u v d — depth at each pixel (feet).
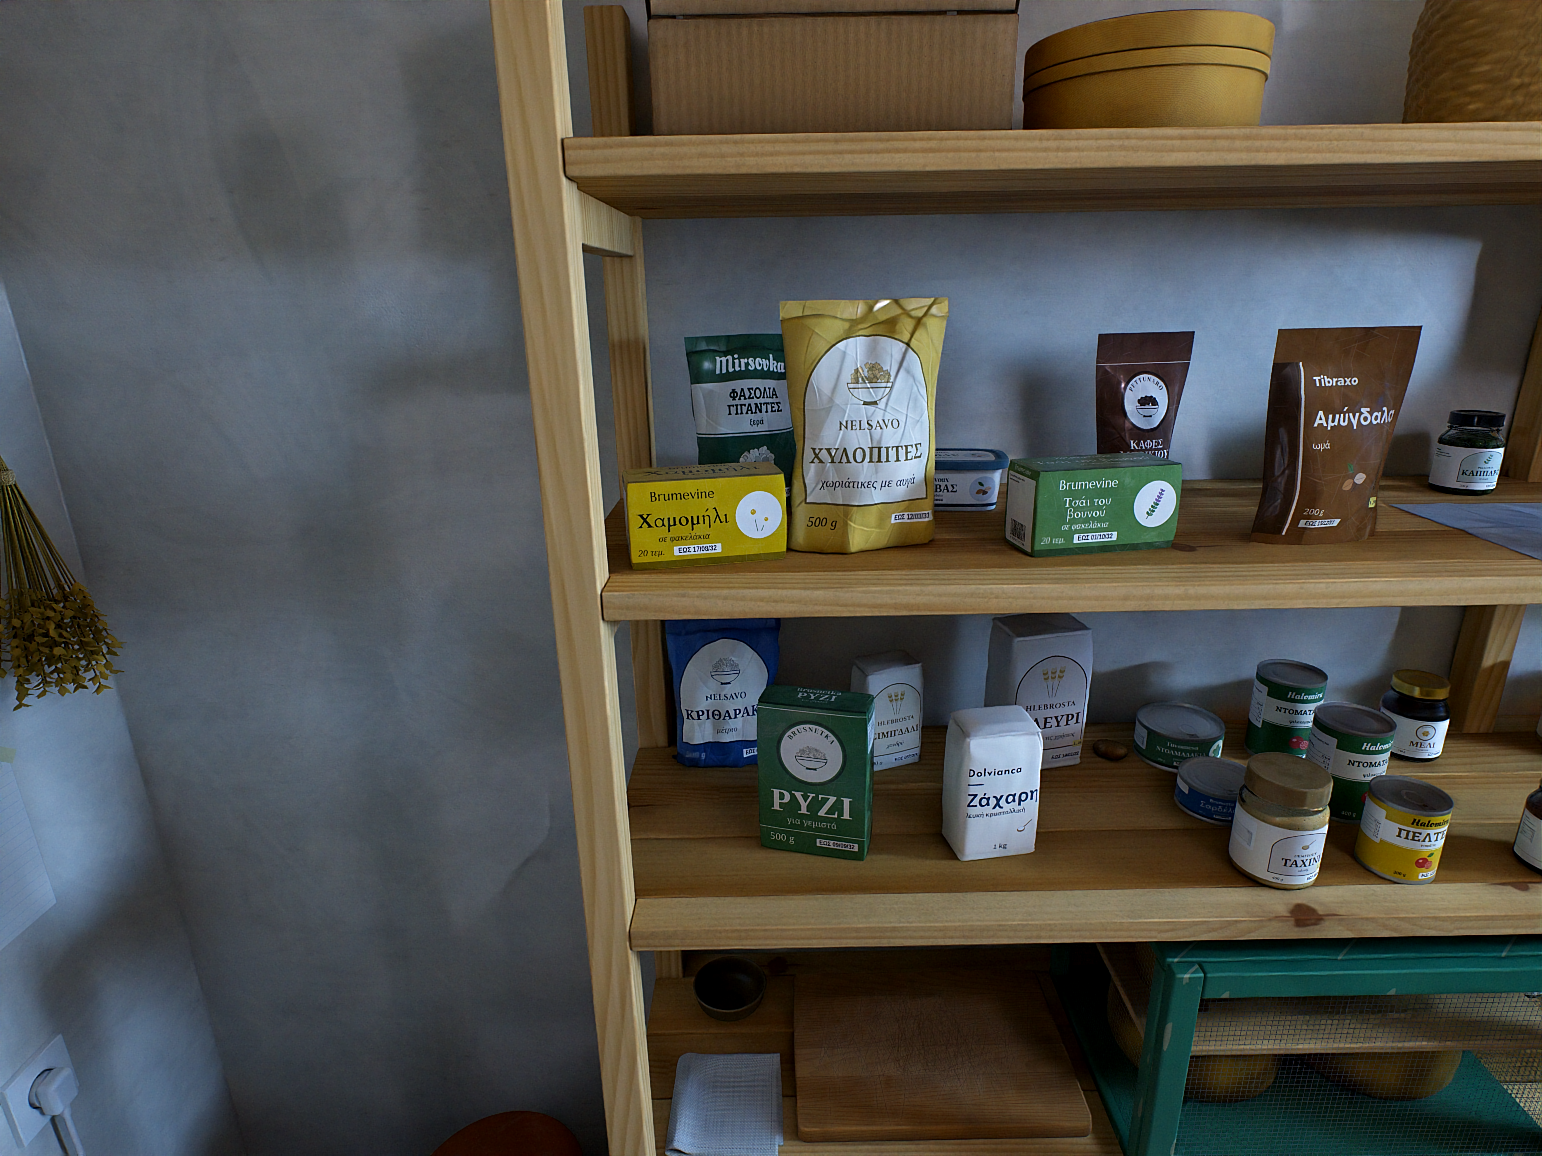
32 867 3.324
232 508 3.524
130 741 3.846
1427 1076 3.263
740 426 2.996
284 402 3.392
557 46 1.941
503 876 4.093
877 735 3.412
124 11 2.973
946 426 3.443
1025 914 2.678
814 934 2.652
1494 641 3.579
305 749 3.873
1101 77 2.285
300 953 4.224
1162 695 3.823
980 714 2.896
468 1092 4.511
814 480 2.531
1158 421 3.039
